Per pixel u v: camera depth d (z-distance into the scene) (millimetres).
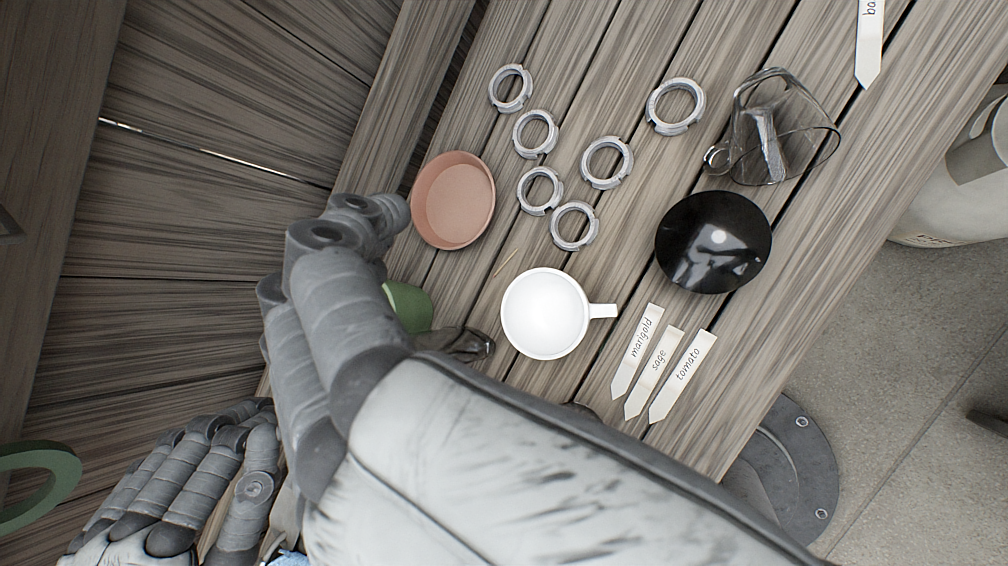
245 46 379
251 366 576
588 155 439
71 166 280
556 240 452
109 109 323
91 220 349
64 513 455
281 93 426
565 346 423
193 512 177
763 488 911
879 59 343
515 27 486
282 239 516
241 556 181
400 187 647
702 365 400
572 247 444
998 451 917
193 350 489
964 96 322
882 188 343
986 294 926
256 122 420
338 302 61
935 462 961
